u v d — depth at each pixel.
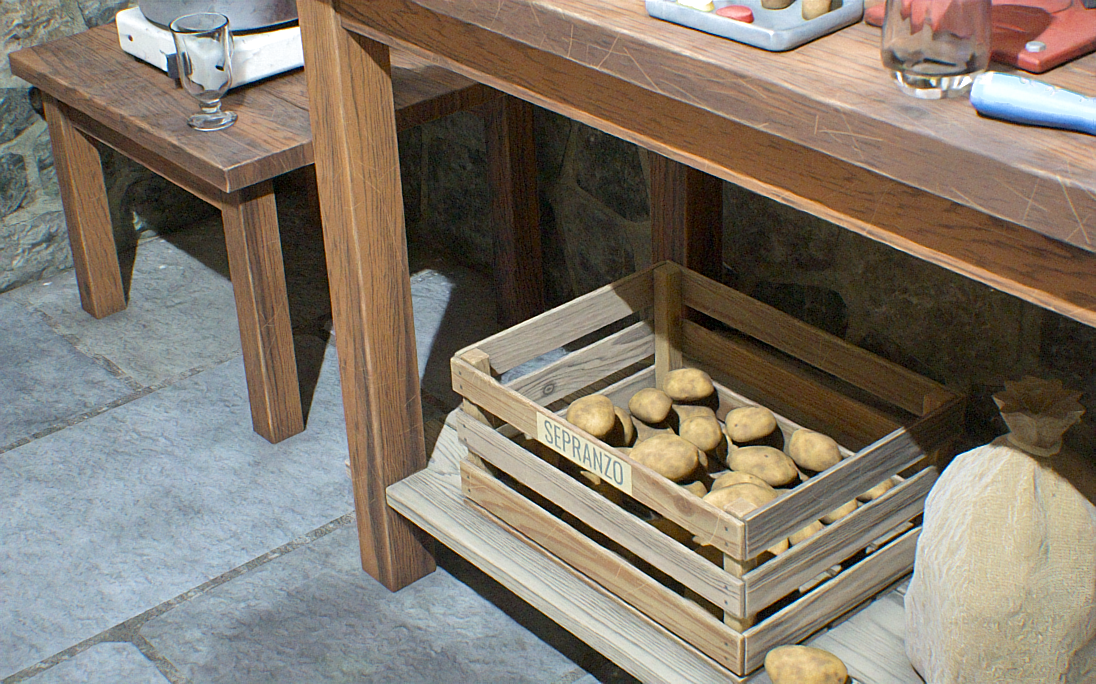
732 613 1.803
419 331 2.856
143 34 2.629
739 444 2.152
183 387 2.740
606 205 2.701
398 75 2.601
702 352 2.241
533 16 1.558
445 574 2.294
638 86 1.576
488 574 2.069
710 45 1.430
